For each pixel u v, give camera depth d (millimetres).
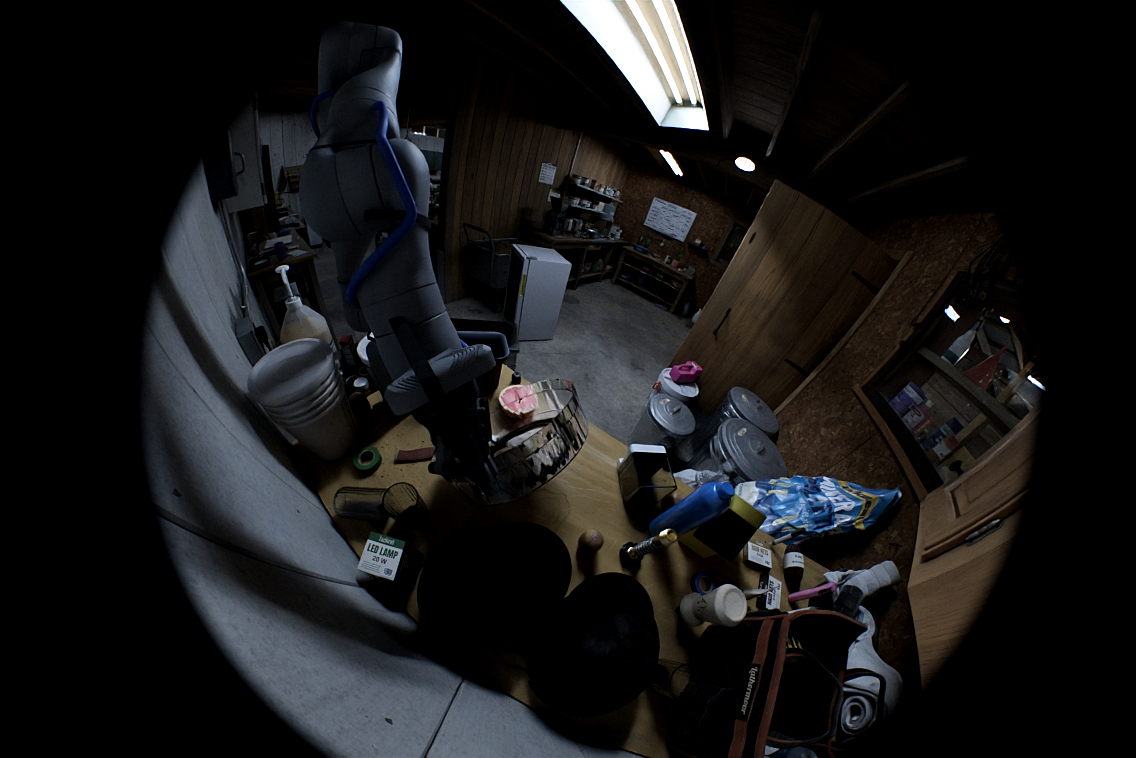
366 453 444
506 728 147
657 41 568
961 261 423
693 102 996
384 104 101
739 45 537
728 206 3538
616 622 272
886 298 937
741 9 326
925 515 221
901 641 233
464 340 660
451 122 1338
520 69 1325
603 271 4493
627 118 1734
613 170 3571
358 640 127
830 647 245
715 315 1697
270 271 794
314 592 129
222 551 58
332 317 1819
